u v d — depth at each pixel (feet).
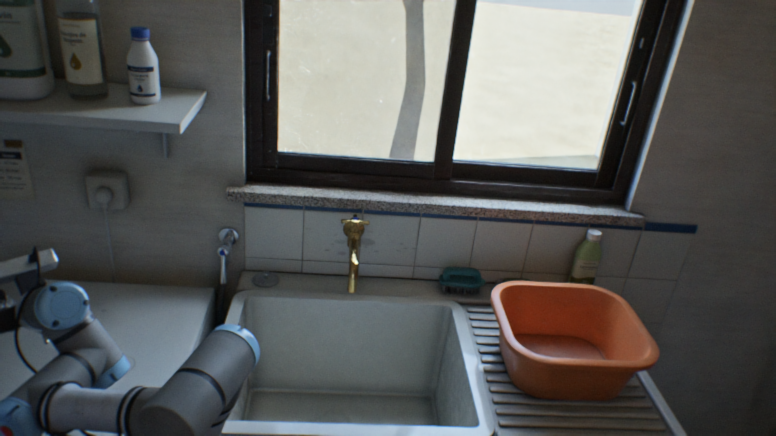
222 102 4.602
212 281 5.329
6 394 3.813
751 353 6.075
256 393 5.311
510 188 5.213
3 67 3.800
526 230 5.255
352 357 5.273
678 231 5.340
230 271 5.292
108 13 4.265
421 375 5.403
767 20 4.549
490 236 5.263
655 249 5.421
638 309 5.722
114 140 4.691
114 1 4.231
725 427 6.545
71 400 2.388
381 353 5.273
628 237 5.347
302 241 5.180
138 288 4.943
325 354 5.242
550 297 4.786
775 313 5.855
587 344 4.812
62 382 2.449
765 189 5.217
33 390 2.444
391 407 5.319
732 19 4.531
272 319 5.055
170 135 4.698
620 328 4.579
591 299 4.802
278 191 4.928
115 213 4.976
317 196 4.923
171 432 2.180
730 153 5.041
